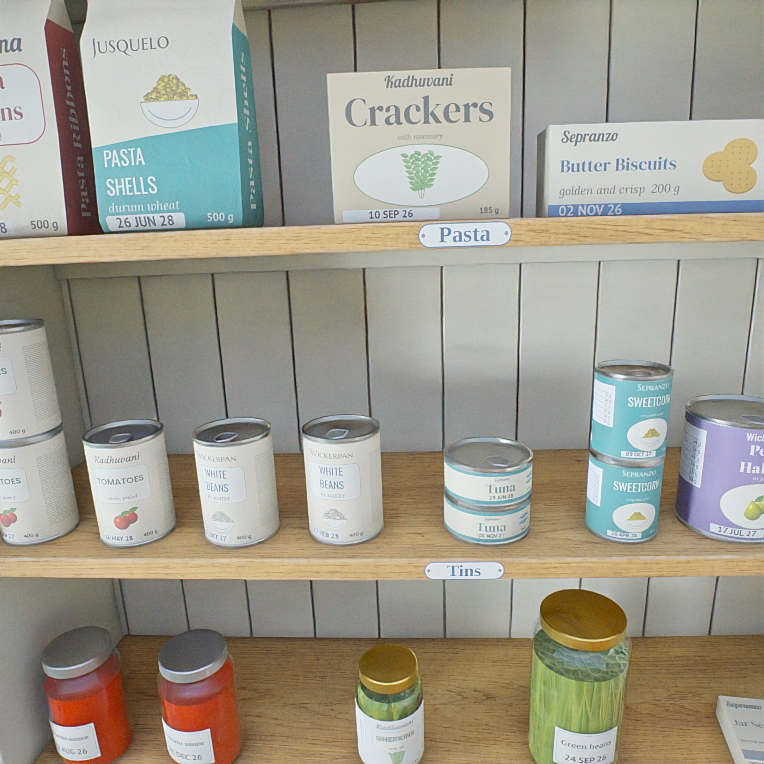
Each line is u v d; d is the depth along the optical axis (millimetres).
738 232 455
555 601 653
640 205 495
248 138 527
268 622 890
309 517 591
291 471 754
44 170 514
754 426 516
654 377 511
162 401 805
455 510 571
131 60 487
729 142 477
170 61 484
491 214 502
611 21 661
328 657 849
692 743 680
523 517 567
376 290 752
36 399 568
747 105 673
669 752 670
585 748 614
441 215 503
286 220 735
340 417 614
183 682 628
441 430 797
